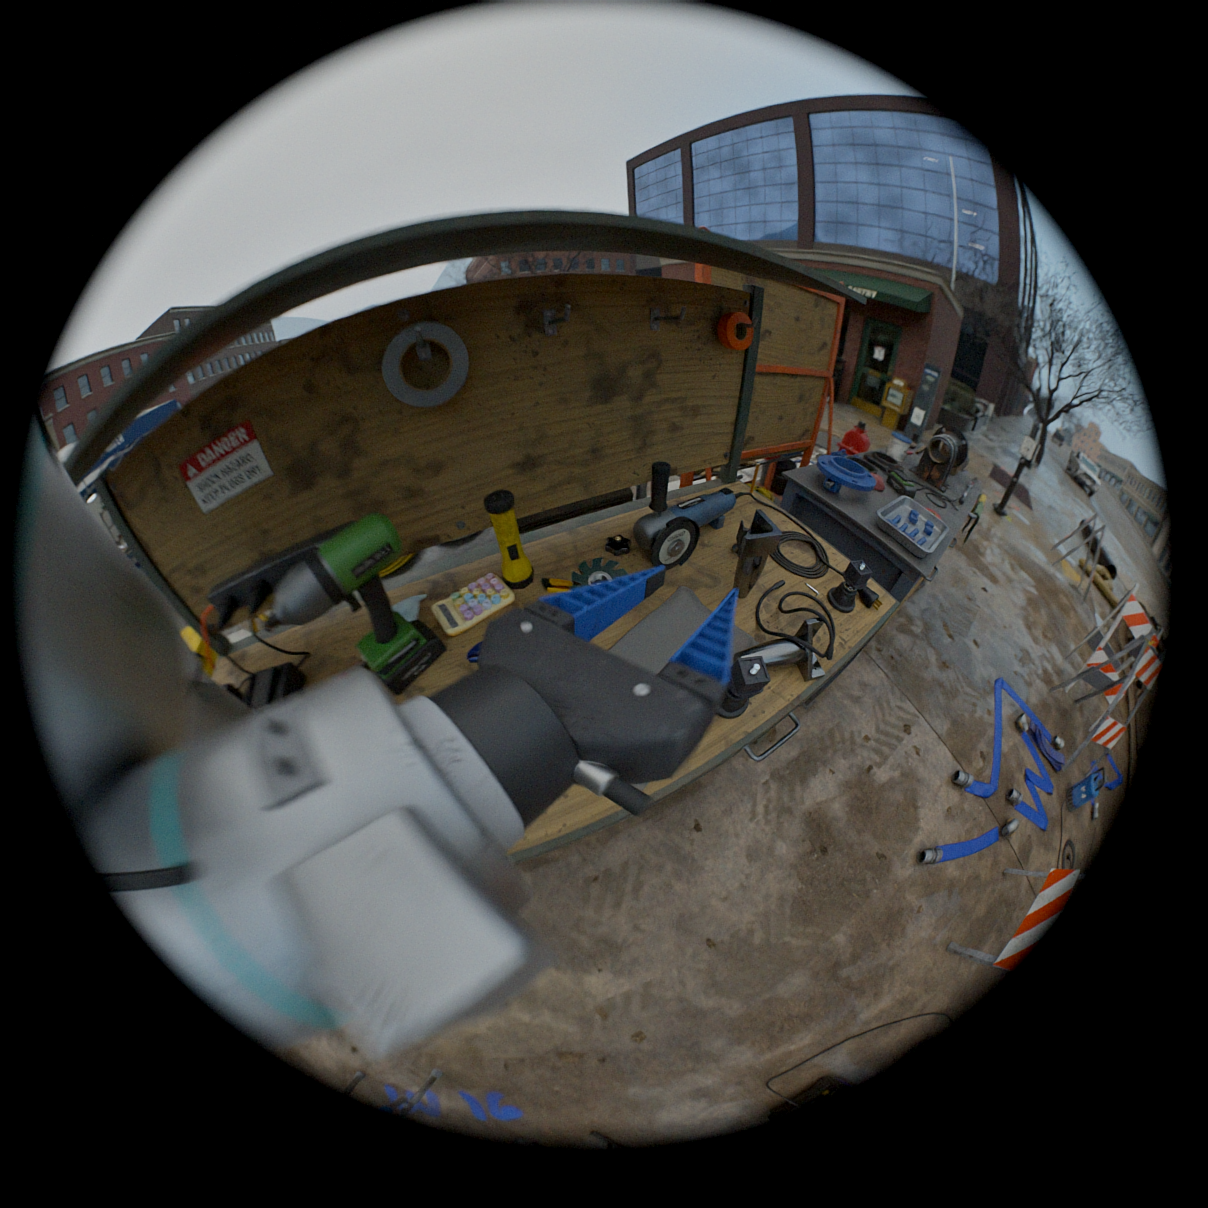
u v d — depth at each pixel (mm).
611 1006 448
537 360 512
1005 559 1772
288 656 515
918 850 610
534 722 96
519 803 82
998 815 490
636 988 502
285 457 400
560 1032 357
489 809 74
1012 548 1891
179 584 363
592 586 217
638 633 542
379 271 272
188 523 330
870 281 3282
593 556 698
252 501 401
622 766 105
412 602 604
